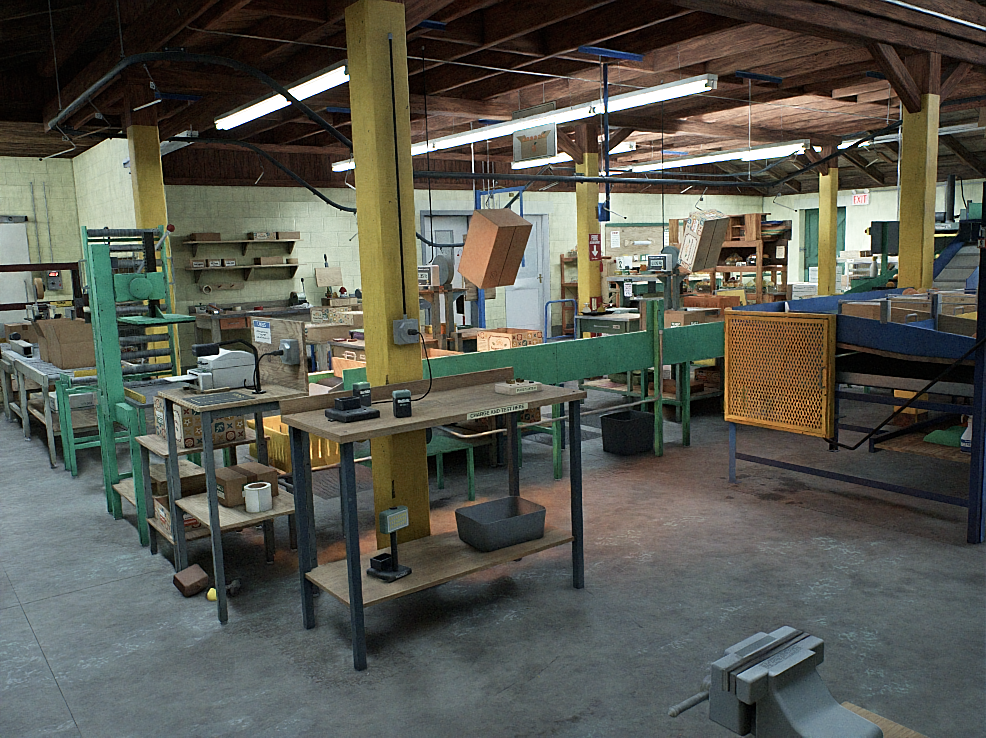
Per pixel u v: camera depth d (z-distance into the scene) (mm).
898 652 2968
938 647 2994
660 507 4709
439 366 4683
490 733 2562
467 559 3376
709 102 8746
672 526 4384
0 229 13291
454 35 5783
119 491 4667
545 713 2661
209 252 10337
